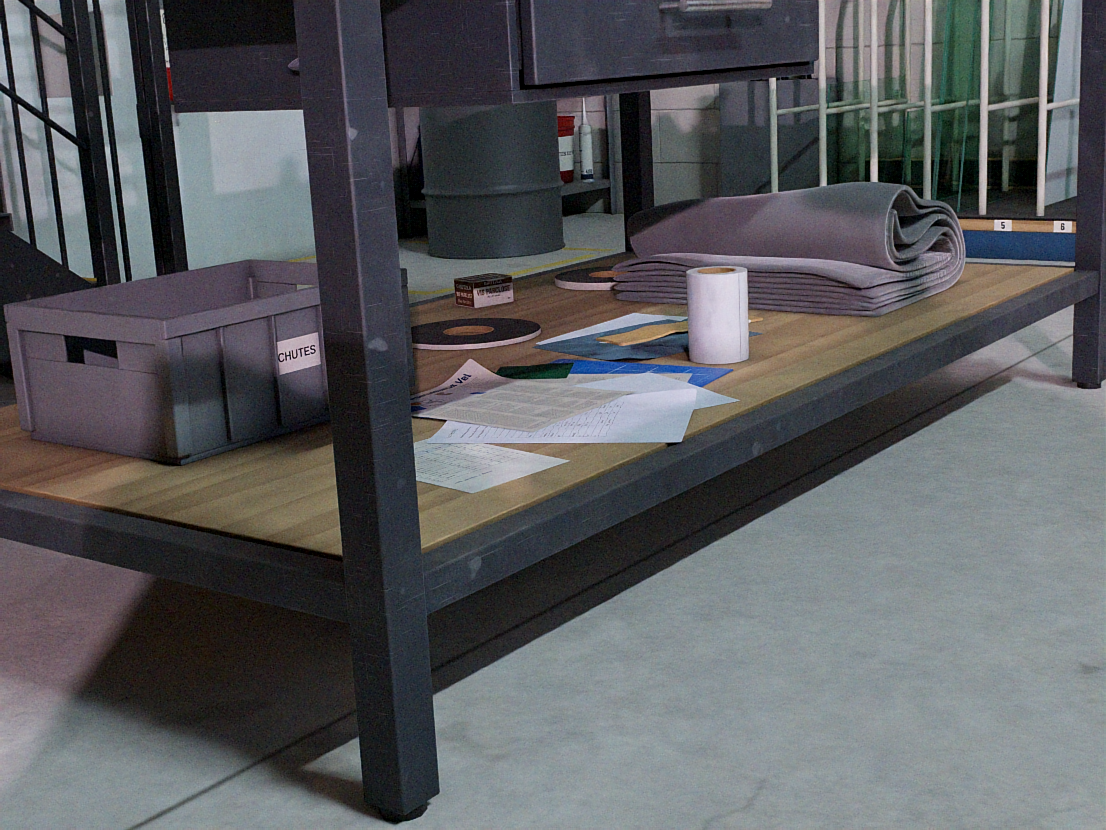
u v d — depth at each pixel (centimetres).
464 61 142.7
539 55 140.3
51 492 166.9
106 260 353.3
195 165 490.4
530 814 137.4
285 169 521.2
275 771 148.4
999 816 132.8
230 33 160.3
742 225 257.3
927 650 168.7
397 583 131.9
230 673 172.8
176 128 483.0
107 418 181.3
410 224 568.6
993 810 133.9
